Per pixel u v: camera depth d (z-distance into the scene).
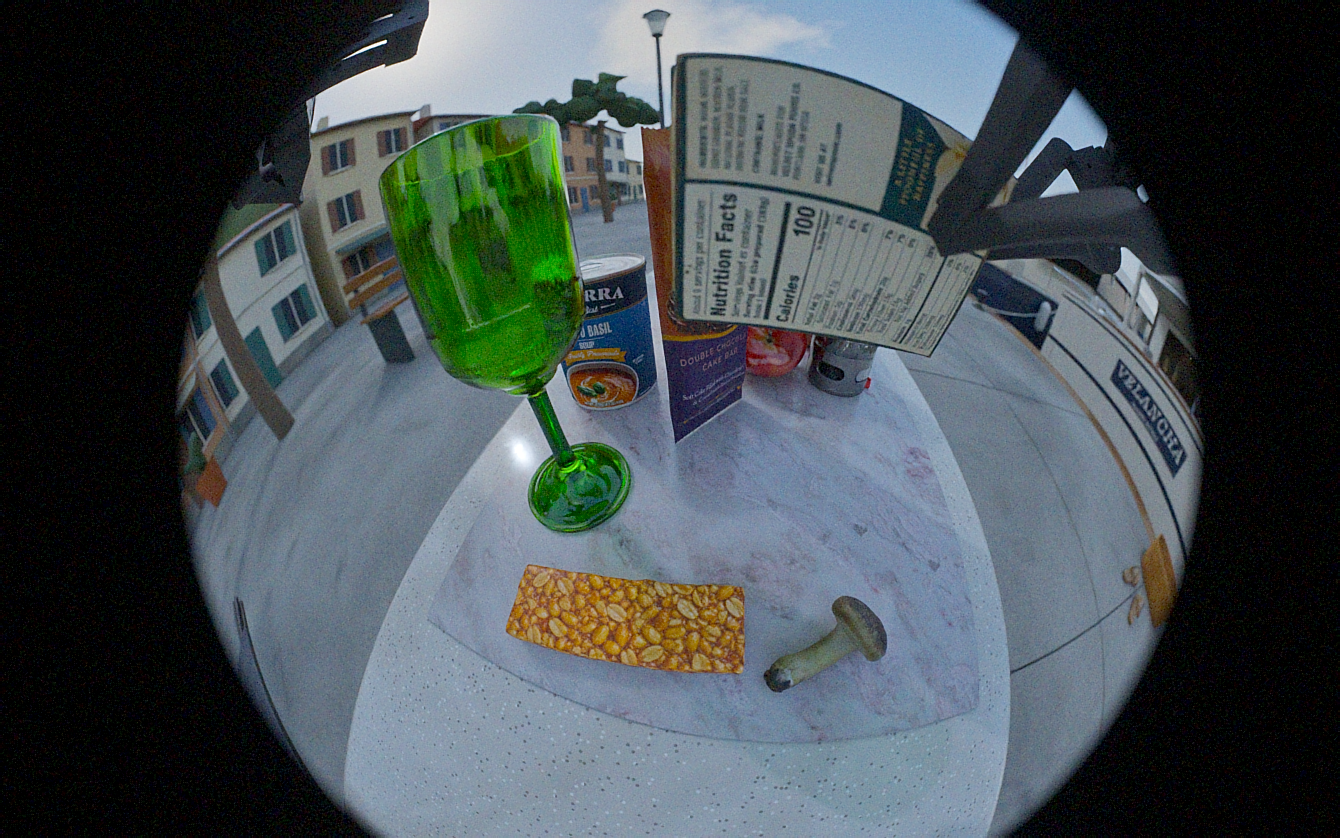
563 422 0.248
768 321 0.101
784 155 0.054
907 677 0.096
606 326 0.206
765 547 0.163
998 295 3.331
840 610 0.107
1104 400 1.128
